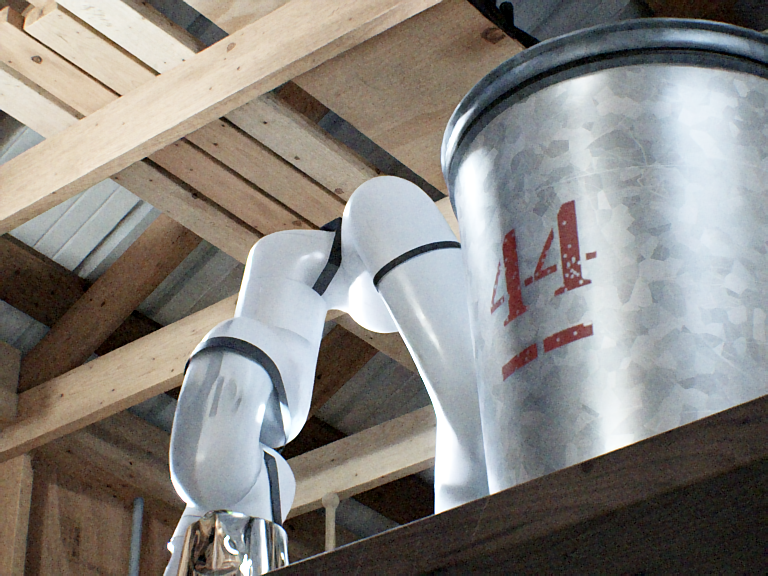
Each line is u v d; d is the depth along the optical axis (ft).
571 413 3.837
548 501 3.583
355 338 15.915
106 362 14.228
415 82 11.639
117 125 11.642
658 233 3.934
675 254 3.907
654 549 3.608
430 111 11.871
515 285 4.070
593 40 4.174
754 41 4.181
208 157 12.301
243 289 5.645
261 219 12.843
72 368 14.842
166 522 16.048
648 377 3.791
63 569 14.941
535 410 3.912
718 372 3.783
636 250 3.927
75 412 14.211
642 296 3.876
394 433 14.955
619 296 3.892
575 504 3.538
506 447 3.978
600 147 4.065
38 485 15.050
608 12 15.312
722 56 4.141
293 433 5.494
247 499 5.190
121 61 11.491
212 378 5.261
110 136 11.639
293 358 5.450
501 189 4.207
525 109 4.221
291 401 5.417
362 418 17.100
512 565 3.667
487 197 4.251
